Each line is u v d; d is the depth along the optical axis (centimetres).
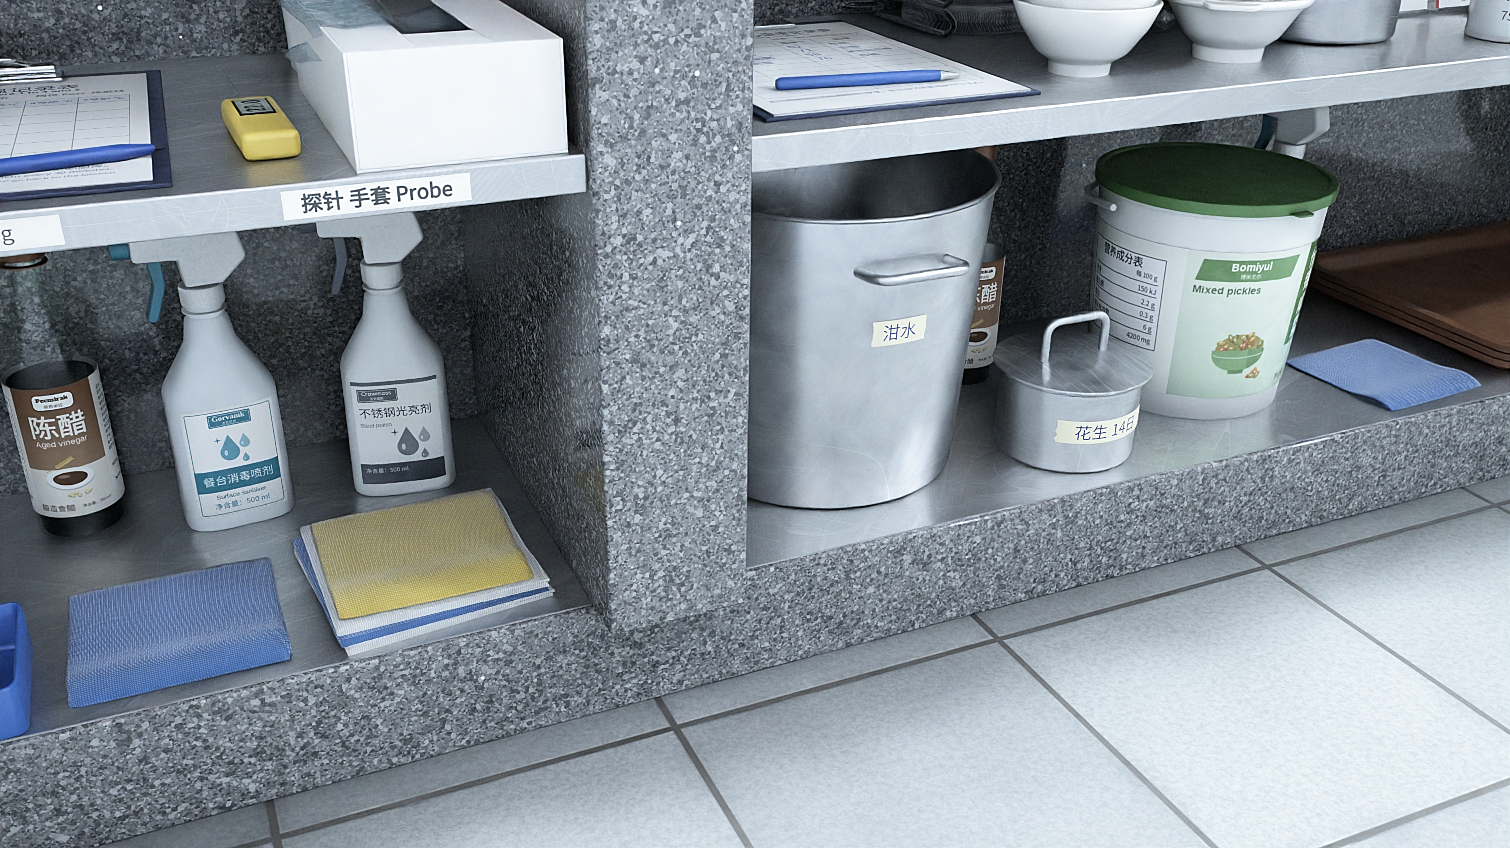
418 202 81.7
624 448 93.7
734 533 100.7
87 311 113.9
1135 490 122.4
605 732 105.6
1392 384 139.8
